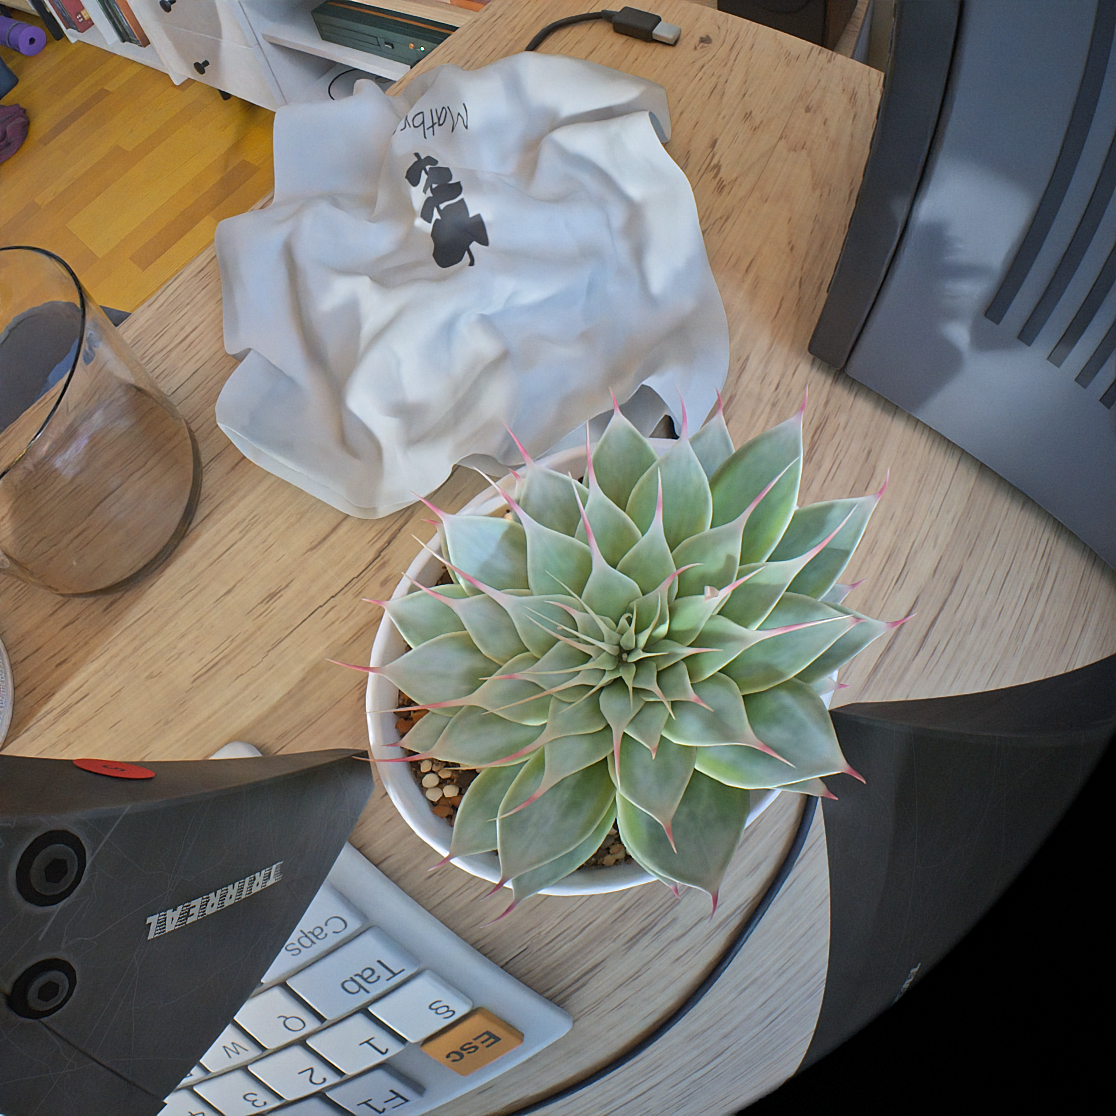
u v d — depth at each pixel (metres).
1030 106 0.059
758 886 0.075
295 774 0.075
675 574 0.083
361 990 0.086
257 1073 0.071
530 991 0.078
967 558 0.097
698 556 0.085
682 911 0.081
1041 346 0.074
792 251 0.185
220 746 0.161
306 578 0.188
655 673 0.077
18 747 0.177
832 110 0.209
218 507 0.215
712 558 0.082
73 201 1.731
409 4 0.846
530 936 0.094
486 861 0.080
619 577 0.091
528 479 0.113
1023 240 0.072
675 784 0.063
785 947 0.054
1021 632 0.069
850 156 0.193
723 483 0.090
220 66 1.466
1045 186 0.062
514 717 0.085
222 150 1.624
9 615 0.213
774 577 0.073
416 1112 0.052
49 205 1.764
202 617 0.191
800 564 0.070
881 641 0.101
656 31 0.268
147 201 1.607
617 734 0.071
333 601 0.181
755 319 0.179
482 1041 0.065
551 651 0.089
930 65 0.078
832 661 0.060
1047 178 0.061
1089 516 0.060
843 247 0.134
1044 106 0.055
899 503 0.121
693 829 0.057
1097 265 0.052
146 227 1.546
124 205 1.632
